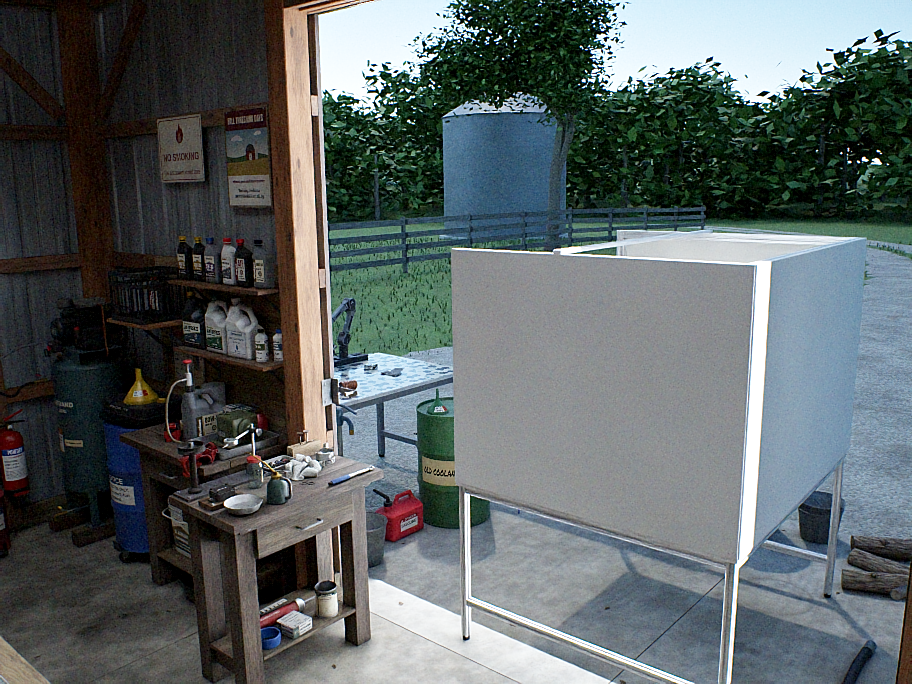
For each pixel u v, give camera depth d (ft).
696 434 9.376
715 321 9.008
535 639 12.461
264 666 11.851
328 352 12.986
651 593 13.783
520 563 14.984
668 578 14.292
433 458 16.391
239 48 13.276
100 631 12.821
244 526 10.154
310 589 12.806
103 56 16.343
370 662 11.926
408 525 16.197
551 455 10.770
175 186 15.230
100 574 14.748
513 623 11.765
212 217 14.579
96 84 16.516
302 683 11.431
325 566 12.825
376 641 12.481
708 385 9.184
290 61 11.744
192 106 14.442
